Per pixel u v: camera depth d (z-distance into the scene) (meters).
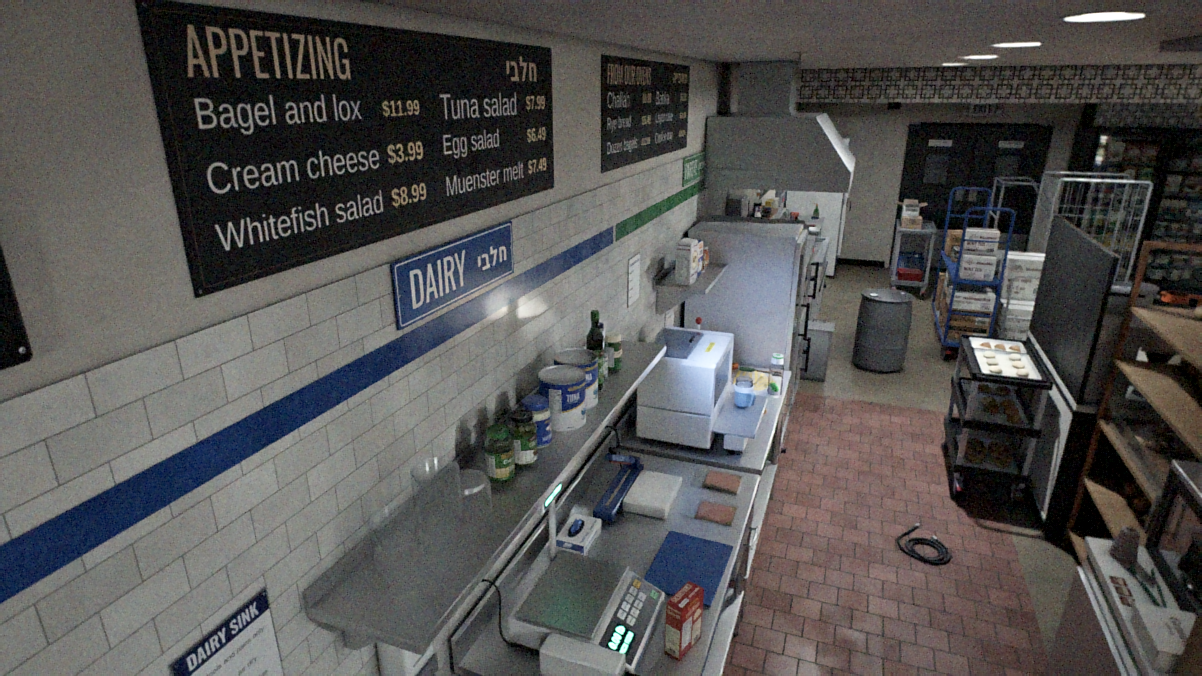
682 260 3.785
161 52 1.059
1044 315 4.704
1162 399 3.161
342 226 1.483
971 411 4.384
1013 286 6.792
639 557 2.636
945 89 6.002
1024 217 9.728
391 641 1.434
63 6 0.926
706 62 4.450
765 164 4.576
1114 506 3.603
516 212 2.238
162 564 1.165
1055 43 2.969
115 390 1.053
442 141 1.793
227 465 1.266
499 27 1.998
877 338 6.523
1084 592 2.713
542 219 2.410
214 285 1.201
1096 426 3.801
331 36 1.385
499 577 2.384
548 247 2.485
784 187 4.577
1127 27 2.201
